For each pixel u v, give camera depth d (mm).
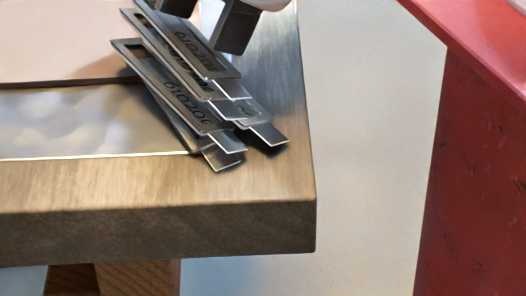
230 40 391
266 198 378
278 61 448
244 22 391
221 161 392
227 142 390
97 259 398
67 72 437
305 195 379
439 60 1859
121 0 482
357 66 1850
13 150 403
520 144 591
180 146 402
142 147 402
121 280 455
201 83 400
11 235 385
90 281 509
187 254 398
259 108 410
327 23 1965
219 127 396
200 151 400
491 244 659
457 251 689
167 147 402
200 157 397
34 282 1450
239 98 391
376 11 1995
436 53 1877
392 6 2007
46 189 384
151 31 423
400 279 1440
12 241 388
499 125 591
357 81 1814
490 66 508
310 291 1425
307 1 2029
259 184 384
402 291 1422
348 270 1455
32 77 434
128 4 479
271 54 452
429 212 715
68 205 377
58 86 436
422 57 1868
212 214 382
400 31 1937
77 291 504
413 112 1740
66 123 415
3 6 479
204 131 388
